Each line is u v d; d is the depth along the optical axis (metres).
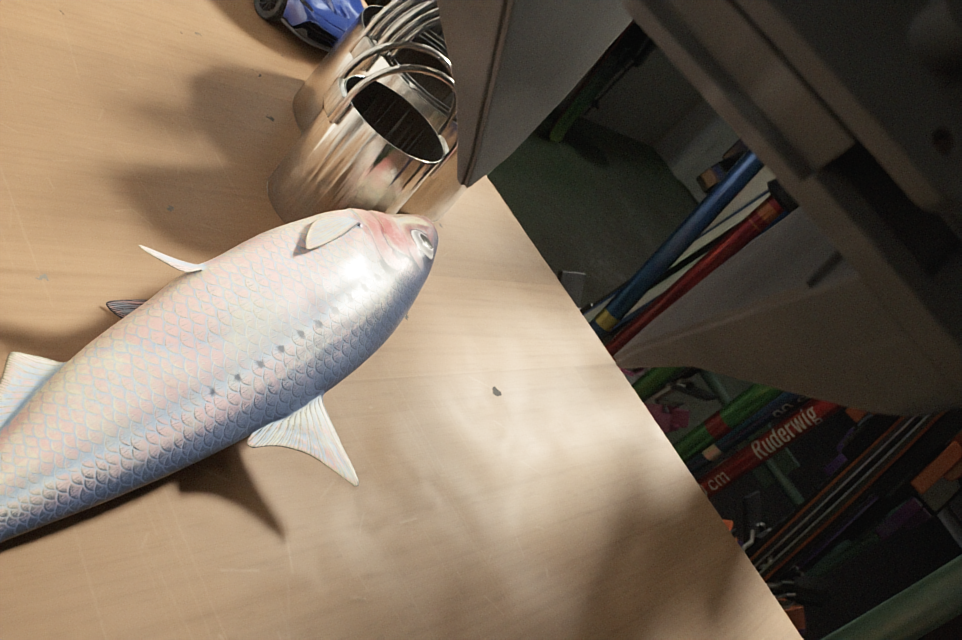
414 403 0.302
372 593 0.231
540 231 2.676
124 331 0.204
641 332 0.162
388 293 0.274
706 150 4.408
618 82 3.894
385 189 0.311
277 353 0.229
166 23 0.357
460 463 0.297
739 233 0.617
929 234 0.086
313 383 0.239
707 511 0.401
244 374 0.219
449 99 0.417
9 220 0.228
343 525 0.240
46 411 0.181
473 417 0.321
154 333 0.206
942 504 0.947
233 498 0.220
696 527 0.383
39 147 0.254
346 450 0.262
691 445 0.550
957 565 0.407
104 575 0.181
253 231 0.303
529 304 0.417
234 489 0.222
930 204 0.073
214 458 0.225
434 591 0.247
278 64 0.404
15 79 0.266
